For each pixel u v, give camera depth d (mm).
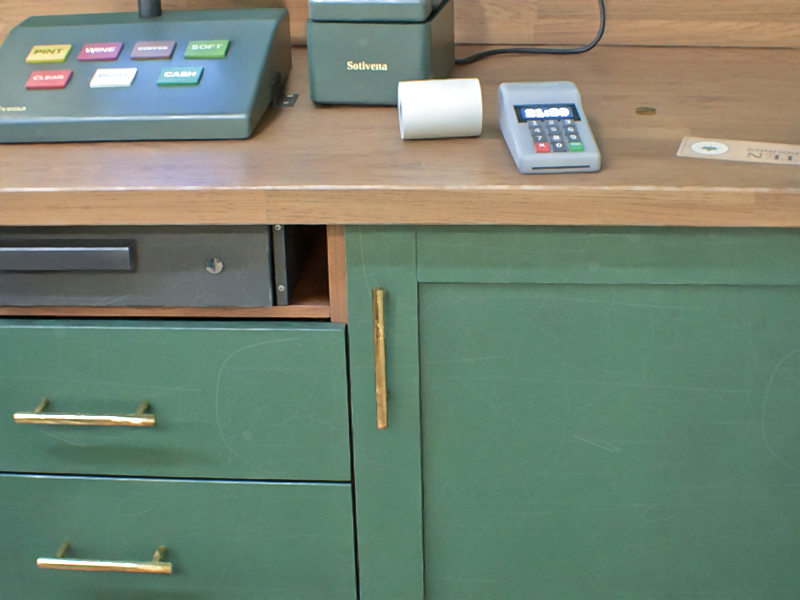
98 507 1633
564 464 1571
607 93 1718
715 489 1568
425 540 1621
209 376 1558
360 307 1513
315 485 1597
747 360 1508
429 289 1508
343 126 1614
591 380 1531
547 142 1451
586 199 1407
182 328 1540
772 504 1569
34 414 1547
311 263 1651
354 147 1539
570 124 1475
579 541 1606
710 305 1488
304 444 1579
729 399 1526
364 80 1664
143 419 1536
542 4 1933
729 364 1511
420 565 1625
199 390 1565
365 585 1641
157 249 1513
